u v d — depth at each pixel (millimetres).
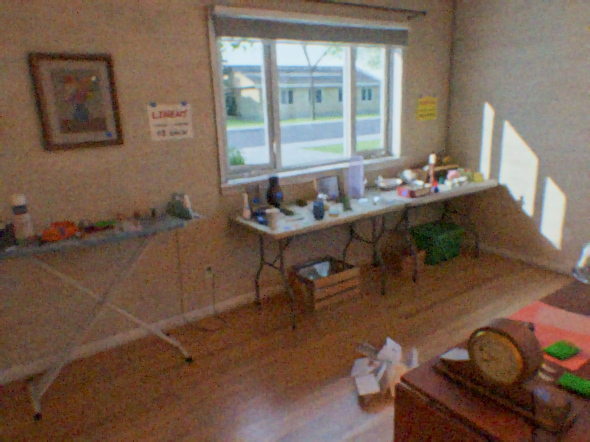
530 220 4024
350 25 3527
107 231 2409
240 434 2153
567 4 3472
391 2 3780
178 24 2796
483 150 4269
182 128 2939
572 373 1298
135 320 2687
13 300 2564
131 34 2650
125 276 2567
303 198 3644
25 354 2657
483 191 4349
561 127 3669
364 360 2525
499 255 4324
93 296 2514
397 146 4187
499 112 4072
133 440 2141
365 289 3698
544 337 1488
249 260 3455
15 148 2425
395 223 4369
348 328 3091
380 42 3719
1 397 2493
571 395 1206
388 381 2397
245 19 2990
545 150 3806
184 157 2988
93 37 2537
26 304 2607
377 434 2123
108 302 2541
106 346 2920
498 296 3491
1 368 2598
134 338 3021
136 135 2779
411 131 4242
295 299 3528
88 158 2646
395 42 3827
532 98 3813
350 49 3731
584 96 3493
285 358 2763
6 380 2615
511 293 3535
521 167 4001
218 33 2903
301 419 2238
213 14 2873
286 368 2662
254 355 2808
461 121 4403
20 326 2612
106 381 2600
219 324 3209
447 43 4293
